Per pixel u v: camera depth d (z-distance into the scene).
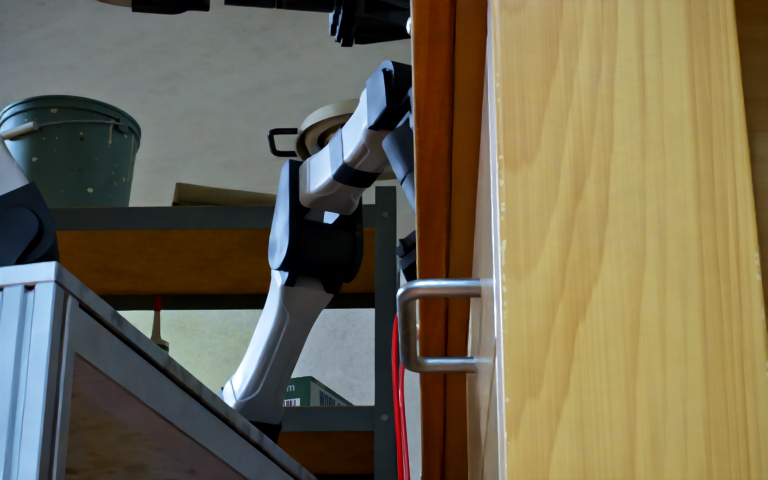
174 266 2.747
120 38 3.726
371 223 2.518
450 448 1.243
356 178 1.669
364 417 2.392
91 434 1.423
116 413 1.233
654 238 0.531
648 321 0.520
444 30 0.640
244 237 2.629
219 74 3.887
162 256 2.705
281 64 3.841
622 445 0.504
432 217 0.813
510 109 0.552
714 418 0.506
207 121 4.119
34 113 2.692
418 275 0.892
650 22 0.564
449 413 1.156
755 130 0.589
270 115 4.088
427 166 0.757
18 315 1.073
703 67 0.557
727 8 0.566
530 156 0.545
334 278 1.739
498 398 0.543
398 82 1.544
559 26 0.565
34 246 1.316
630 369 0.513
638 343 0.517
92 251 2.684
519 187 0.540
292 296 1.742
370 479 2.730
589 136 0.547
